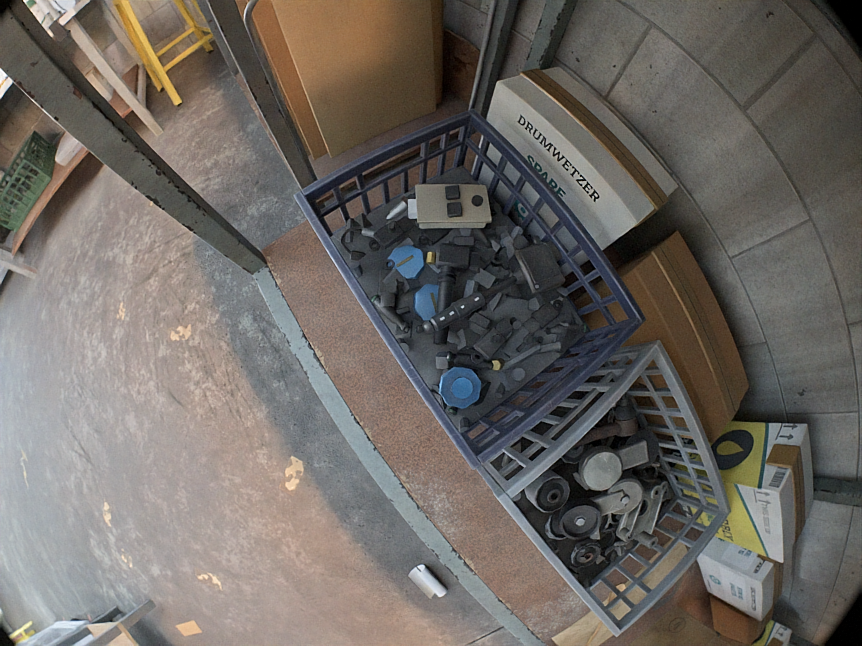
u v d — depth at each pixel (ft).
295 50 1.366
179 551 1.922
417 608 1.956
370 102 2.065
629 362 1.587
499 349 1.492
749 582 0.782
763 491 0.742
